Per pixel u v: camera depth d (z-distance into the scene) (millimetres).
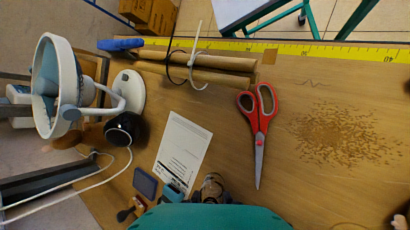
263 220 76
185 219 73
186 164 354
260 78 264
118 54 477
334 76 210
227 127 298
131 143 369
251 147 273
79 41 1217
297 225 236
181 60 249
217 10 330
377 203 189
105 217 422
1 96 965
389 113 183
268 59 256
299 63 232
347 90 203
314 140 222
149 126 426
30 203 437
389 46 183
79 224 416
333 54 211
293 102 237
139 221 76
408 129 175
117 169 520
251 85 272
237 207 99
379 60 187
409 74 175
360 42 197
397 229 168
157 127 408
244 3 297
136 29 1358
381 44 186
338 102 208
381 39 752
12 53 951
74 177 514
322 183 219
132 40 343
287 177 243
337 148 209
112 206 462
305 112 229
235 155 290
